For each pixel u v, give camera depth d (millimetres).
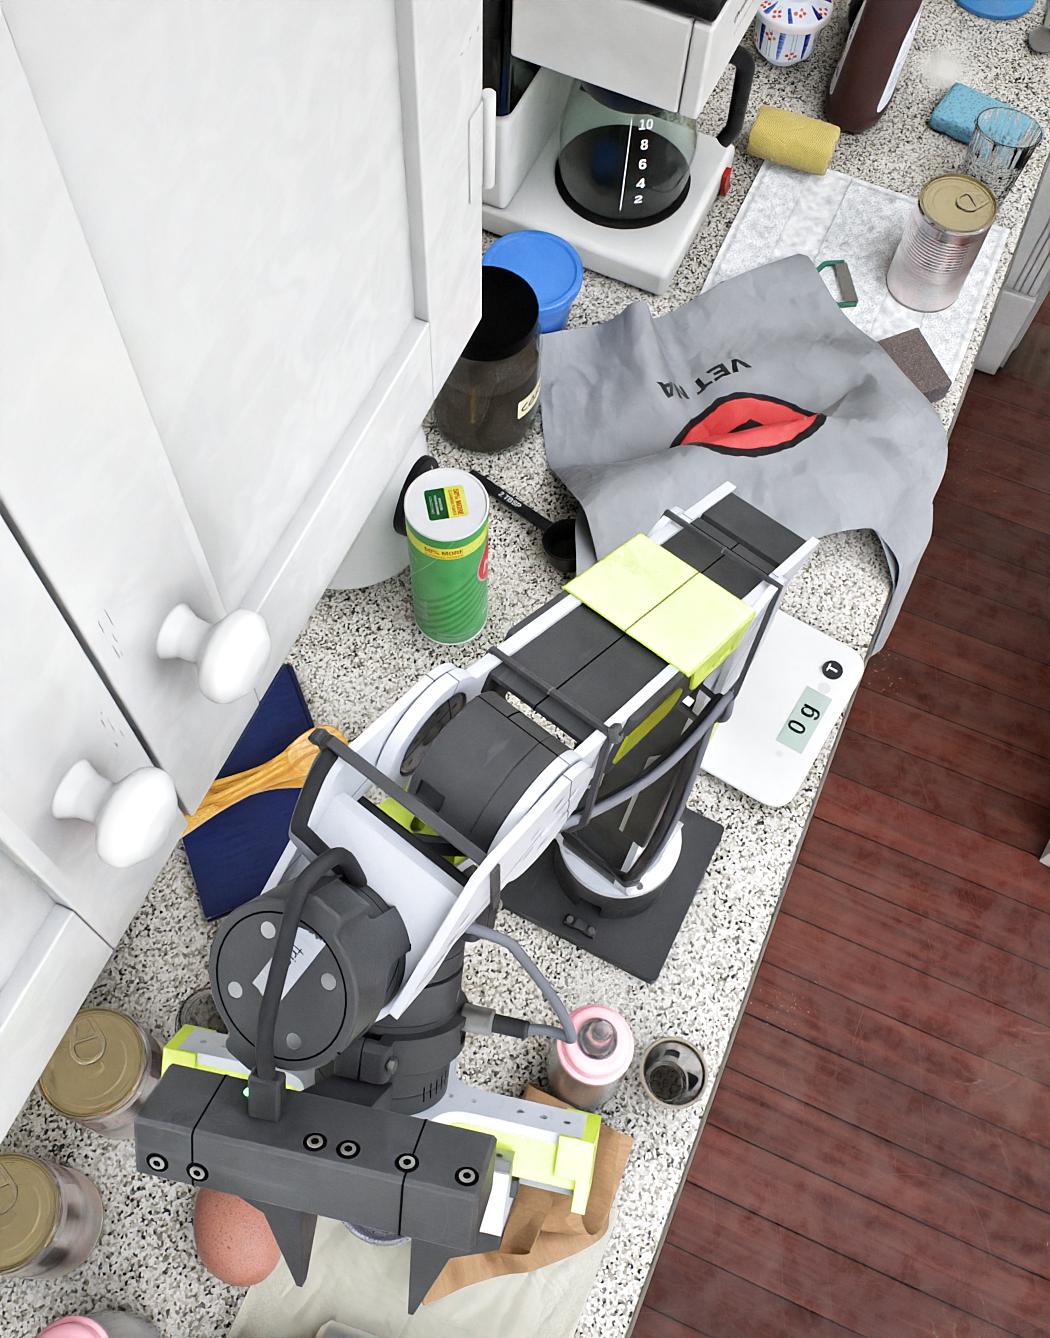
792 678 1131
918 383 1258
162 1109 461
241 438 487
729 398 1256
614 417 1254
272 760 1074
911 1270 1791
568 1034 530
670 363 1286
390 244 554
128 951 1032
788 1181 1835
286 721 1108
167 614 466
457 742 484
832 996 1947
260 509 529
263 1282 934
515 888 1046
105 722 453
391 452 635
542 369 1282
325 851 453
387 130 507
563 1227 905
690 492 1148
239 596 544
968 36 1510
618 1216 960
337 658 1148
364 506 628
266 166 427
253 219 433
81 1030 901
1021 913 2010
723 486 702
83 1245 916
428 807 493
